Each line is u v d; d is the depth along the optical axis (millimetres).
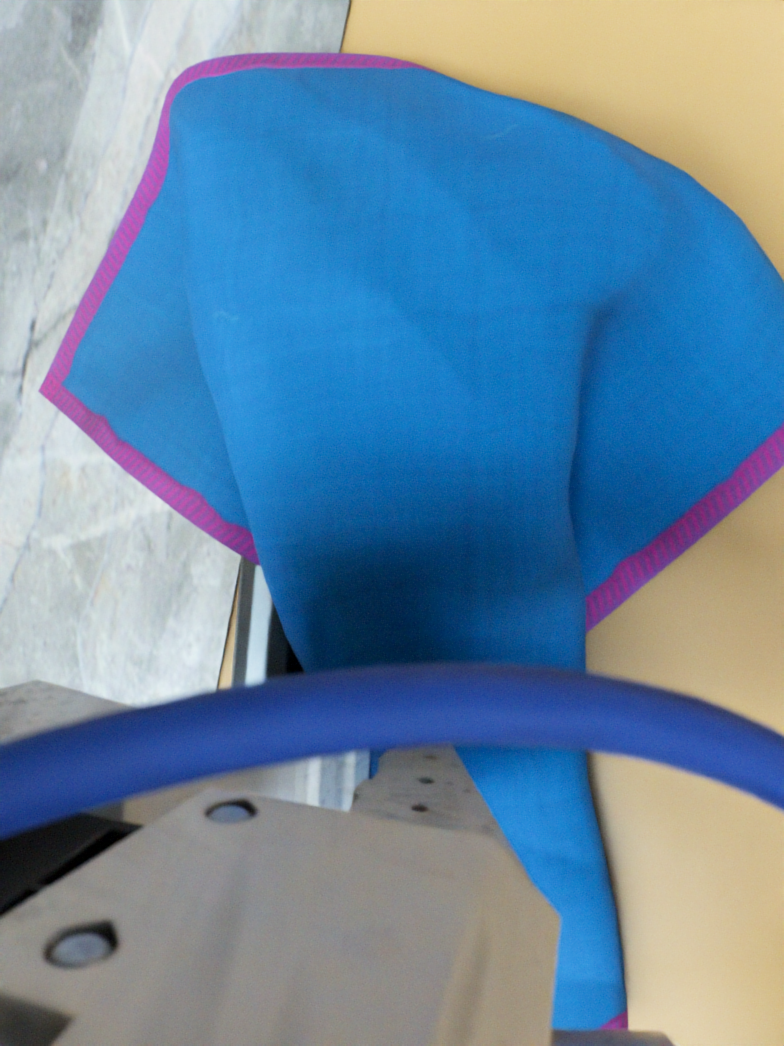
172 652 153
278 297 112
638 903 135
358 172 114
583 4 127
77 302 153
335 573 115
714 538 128
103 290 149
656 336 120
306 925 51
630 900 136
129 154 148
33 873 63
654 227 108
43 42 150
